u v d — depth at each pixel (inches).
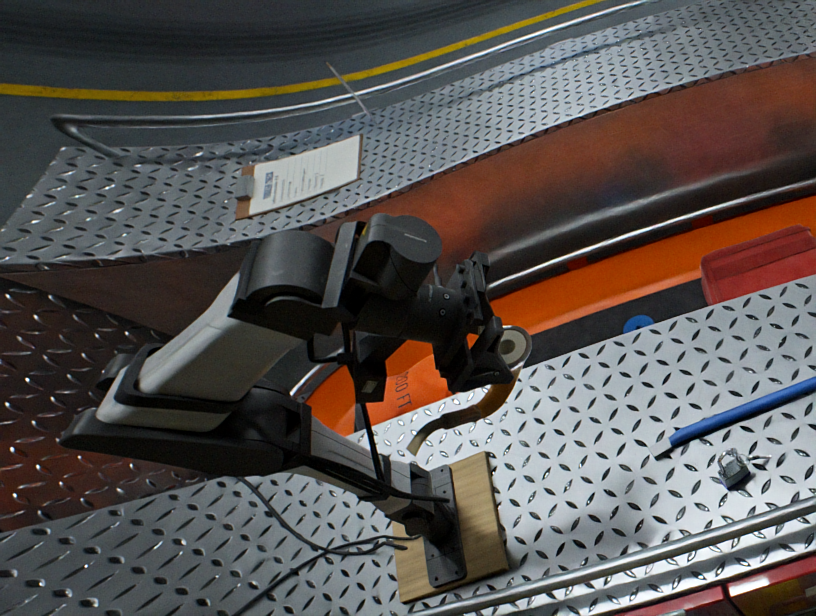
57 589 36.03
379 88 58.42
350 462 26.56
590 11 146.11
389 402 58.35
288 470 24.26
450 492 36.53
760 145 66.94
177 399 19.26
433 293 21.59
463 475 37.50
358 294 19.11
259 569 35.49
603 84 58.18
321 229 53.72
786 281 67.41
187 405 19.58
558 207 64.40
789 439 38.17
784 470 37.25
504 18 150.48
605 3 147.69
